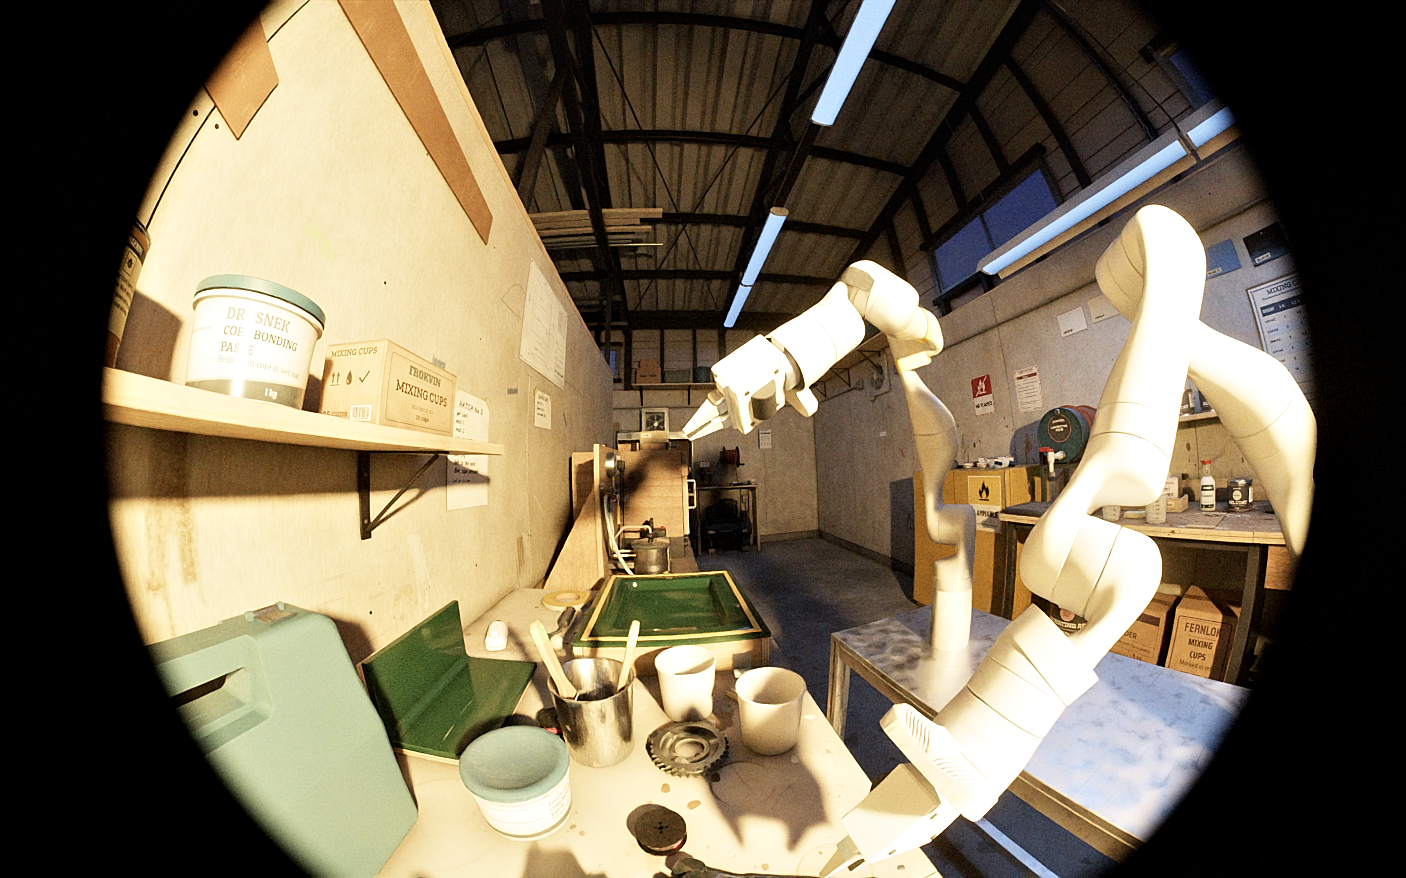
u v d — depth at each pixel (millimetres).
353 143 324
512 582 1017
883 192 3126
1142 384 156
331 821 92
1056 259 1534
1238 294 526
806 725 415
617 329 5578
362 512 431
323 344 358
